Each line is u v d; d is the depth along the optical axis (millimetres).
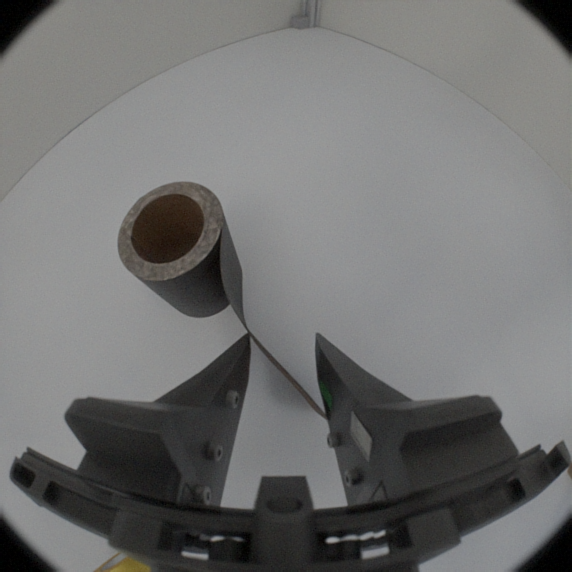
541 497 117
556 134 225
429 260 201
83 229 209
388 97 285
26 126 203
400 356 175
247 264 197
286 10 345
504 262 203
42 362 165
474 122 283
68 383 161
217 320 183
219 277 147
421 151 247
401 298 190
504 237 213
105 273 194
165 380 167
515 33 157
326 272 196
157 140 249
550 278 198
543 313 185
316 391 167
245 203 216
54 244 204
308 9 349
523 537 102
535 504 116
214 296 158
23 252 202
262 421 160
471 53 247
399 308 187
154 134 253
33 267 196
